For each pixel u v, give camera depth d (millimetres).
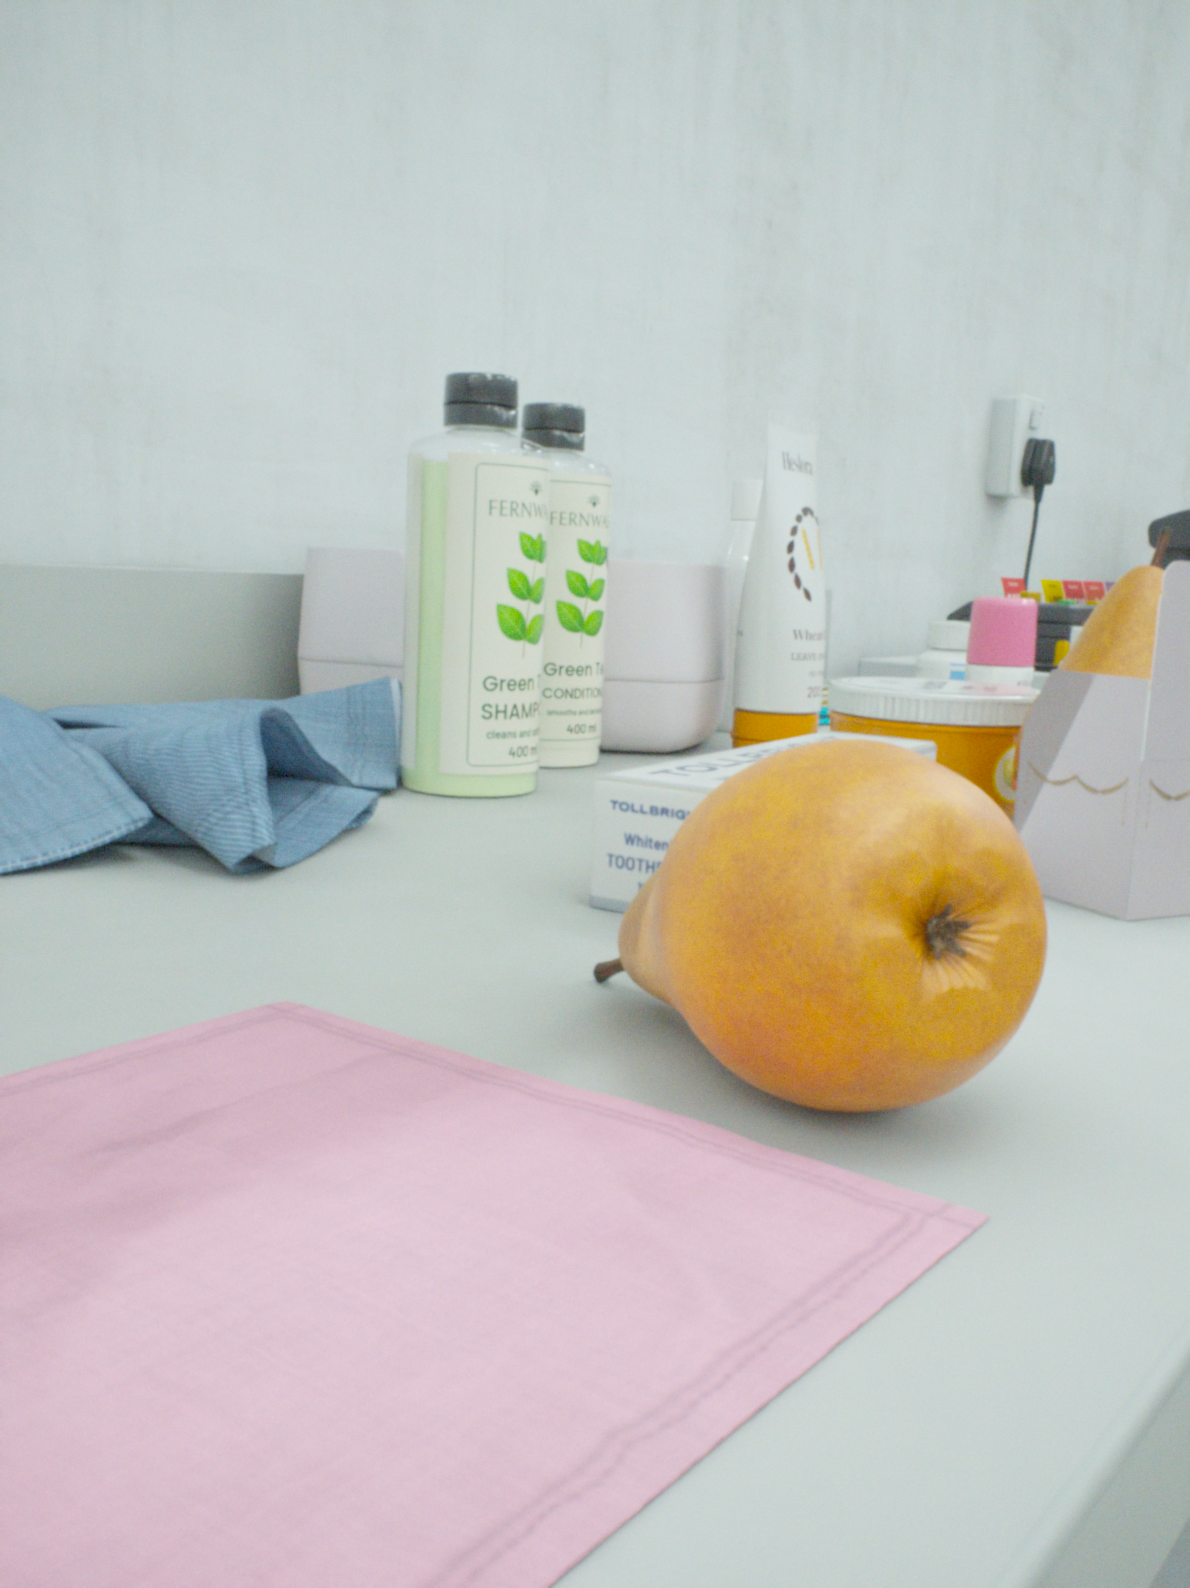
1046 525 1942
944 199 1579
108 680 798
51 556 788
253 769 461
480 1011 333
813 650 787
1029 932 259
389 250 954
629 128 1135
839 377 1448
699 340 1247
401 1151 251
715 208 1241
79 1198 228
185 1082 279
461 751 625
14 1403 173
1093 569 2110
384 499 978
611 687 784
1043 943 261
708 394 1268
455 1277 207
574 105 1081
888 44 1439
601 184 1117
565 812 606
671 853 280
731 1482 166
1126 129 1980
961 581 1747
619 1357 189
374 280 946
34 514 778
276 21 862
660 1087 290
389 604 806
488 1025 324
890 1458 172
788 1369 188
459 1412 175
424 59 957
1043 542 1941
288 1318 194
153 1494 158
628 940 321
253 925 401
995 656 807
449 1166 245
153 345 822
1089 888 465
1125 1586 186
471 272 1016
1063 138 1814
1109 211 1971
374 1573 148
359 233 932
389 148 943
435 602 620
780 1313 202
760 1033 256
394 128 944
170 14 806
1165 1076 311
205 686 850
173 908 416
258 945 381
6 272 749
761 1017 254
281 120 873
